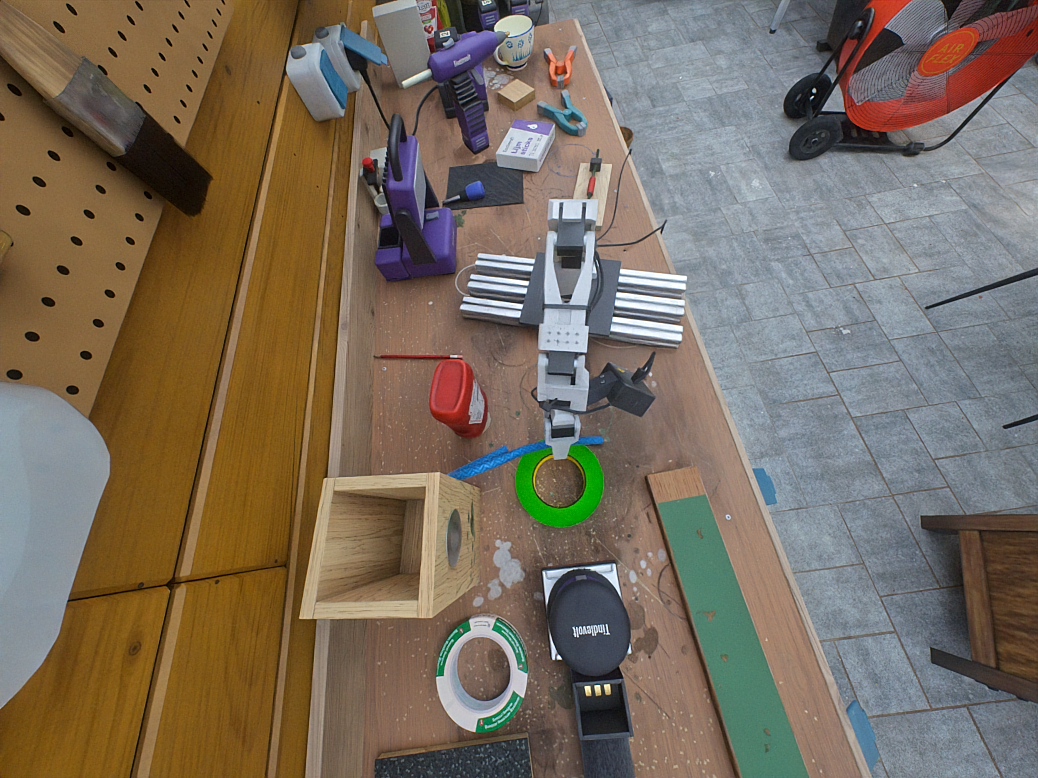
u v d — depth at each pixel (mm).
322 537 349
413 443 585
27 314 207
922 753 1012
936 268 1571
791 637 437
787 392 1437
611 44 2473
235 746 306
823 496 1283
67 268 229
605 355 607
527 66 950
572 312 373
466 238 742
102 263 248
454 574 385
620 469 534
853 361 1456
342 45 654
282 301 462
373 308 687
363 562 412
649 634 453
